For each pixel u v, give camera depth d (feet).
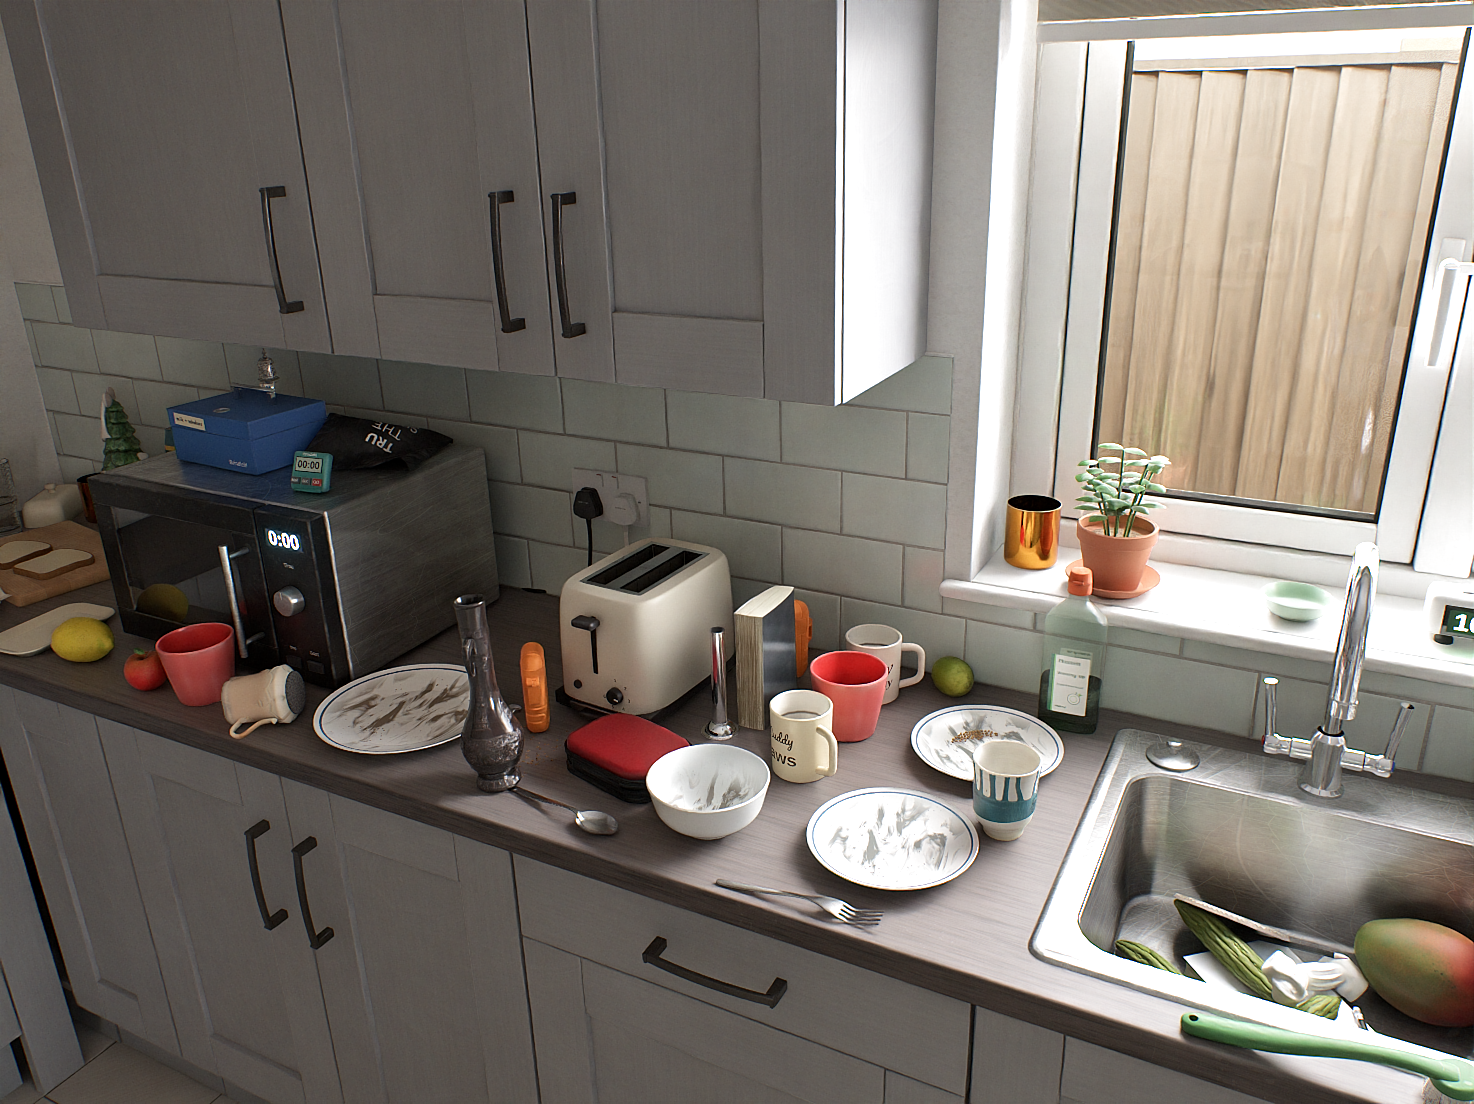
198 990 6.440
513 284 4.915
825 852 4.372
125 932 6.598
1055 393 5.698
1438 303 4.709
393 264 5.229
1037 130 5.325
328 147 5.130
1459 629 4.757
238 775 5.528
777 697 4.966
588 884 4.633
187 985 6.469
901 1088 4.218
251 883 5.864
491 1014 5.233
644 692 5.244
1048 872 4.309
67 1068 7.312
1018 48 4.942
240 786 5.552
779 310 4.383
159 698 5.733
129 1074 7.340
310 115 5.116
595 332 4.804
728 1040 4.562
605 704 5.340
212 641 5.817
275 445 6.018
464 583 6.388
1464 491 5.015
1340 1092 3.345
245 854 5.799
